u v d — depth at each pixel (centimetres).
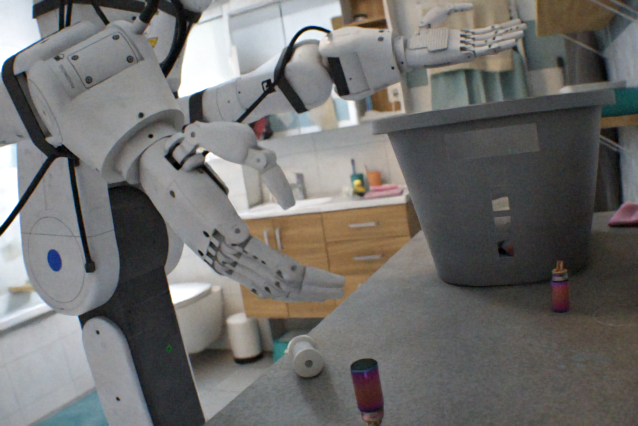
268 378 50.6
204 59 332.0
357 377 36.7
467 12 244.4
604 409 33.3
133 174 39.7
